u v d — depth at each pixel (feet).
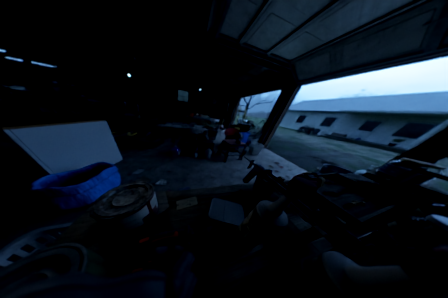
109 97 15.518
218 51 5.612
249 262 0.728
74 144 2.982
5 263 1.340
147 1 7.306
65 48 9.073
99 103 15.571
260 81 9.060
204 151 5.891
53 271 0.409
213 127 10.802
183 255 0.281
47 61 13.467
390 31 3.169
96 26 9.280
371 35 3.451
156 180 3.833
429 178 1.782
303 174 1.308
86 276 0.180
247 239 0.630
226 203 1.124
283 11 3.277
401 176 1.567
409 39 3.073
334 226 0.684
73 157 3.012
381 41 3.418
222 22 3.752
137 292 0.175
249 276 0.664
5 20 6.638
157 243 0.758
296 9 3.165
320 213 0.757
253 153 7.638
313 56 5.026
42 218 2.254
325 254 0.392
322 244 0.904
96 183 2.445
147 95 17.362
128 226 0.709
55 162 2.666
